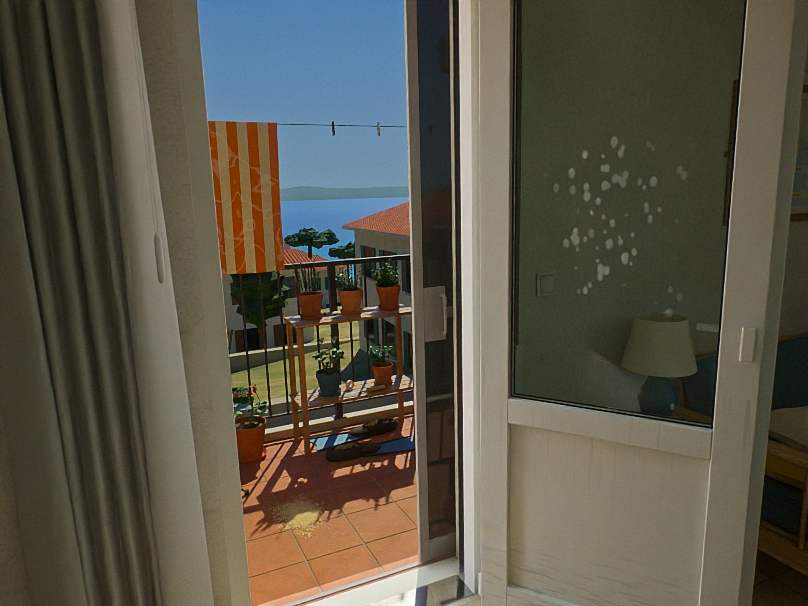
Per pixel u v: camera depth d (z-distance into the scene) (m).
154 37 1.378
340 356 3.382
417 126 1.984
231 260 2.974
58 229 1.242
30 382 1.261
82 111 1.256
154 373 1.367
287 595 2.143
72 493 1.343
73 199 1.267
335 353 3.361
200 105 1.463
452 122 2.008
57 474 1.306
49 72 1.189
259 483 2.987
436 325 2.145
